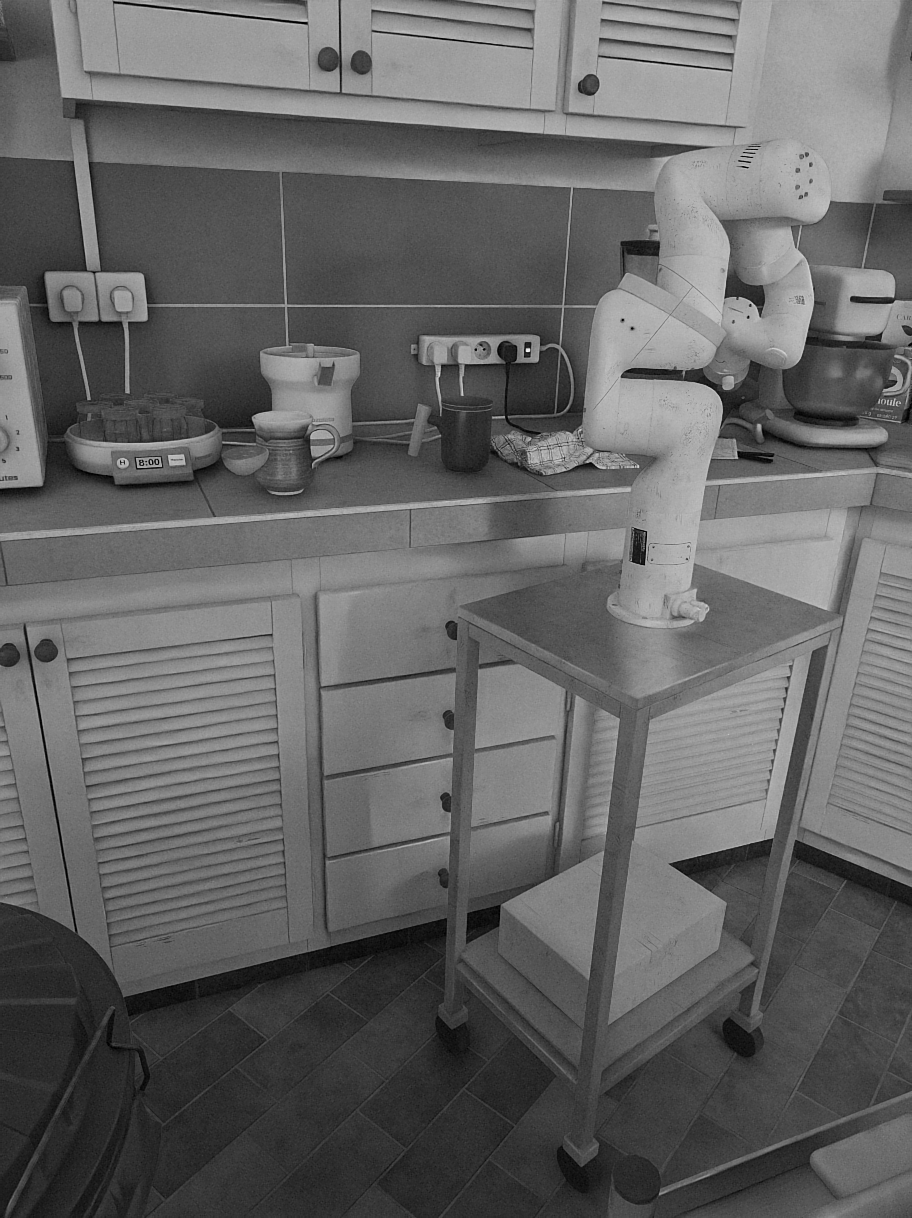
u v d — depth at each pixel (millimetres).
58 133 1530
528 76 1450
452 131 1756
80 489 1383
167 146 1594
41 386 1656
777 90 1965
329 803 1595
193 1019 1641
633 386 1145
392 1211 1333
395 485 1461
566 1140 1347
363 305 1811
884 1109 479
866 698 1892
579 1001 1361
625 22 1488
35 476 1329
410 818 1673
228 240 1677
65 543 1208
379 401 1896
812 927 1911
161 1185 1357
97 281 1590
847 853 2034
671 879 1544
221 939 1620
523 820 1778
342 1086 1523
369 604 1475
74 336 1645
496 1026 1648
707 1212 445
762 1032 1654
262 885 1612
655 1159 1421
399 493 1418
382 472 1536
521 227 1865
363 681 1550
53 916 1480
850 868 2041
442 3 1376
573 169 1869
